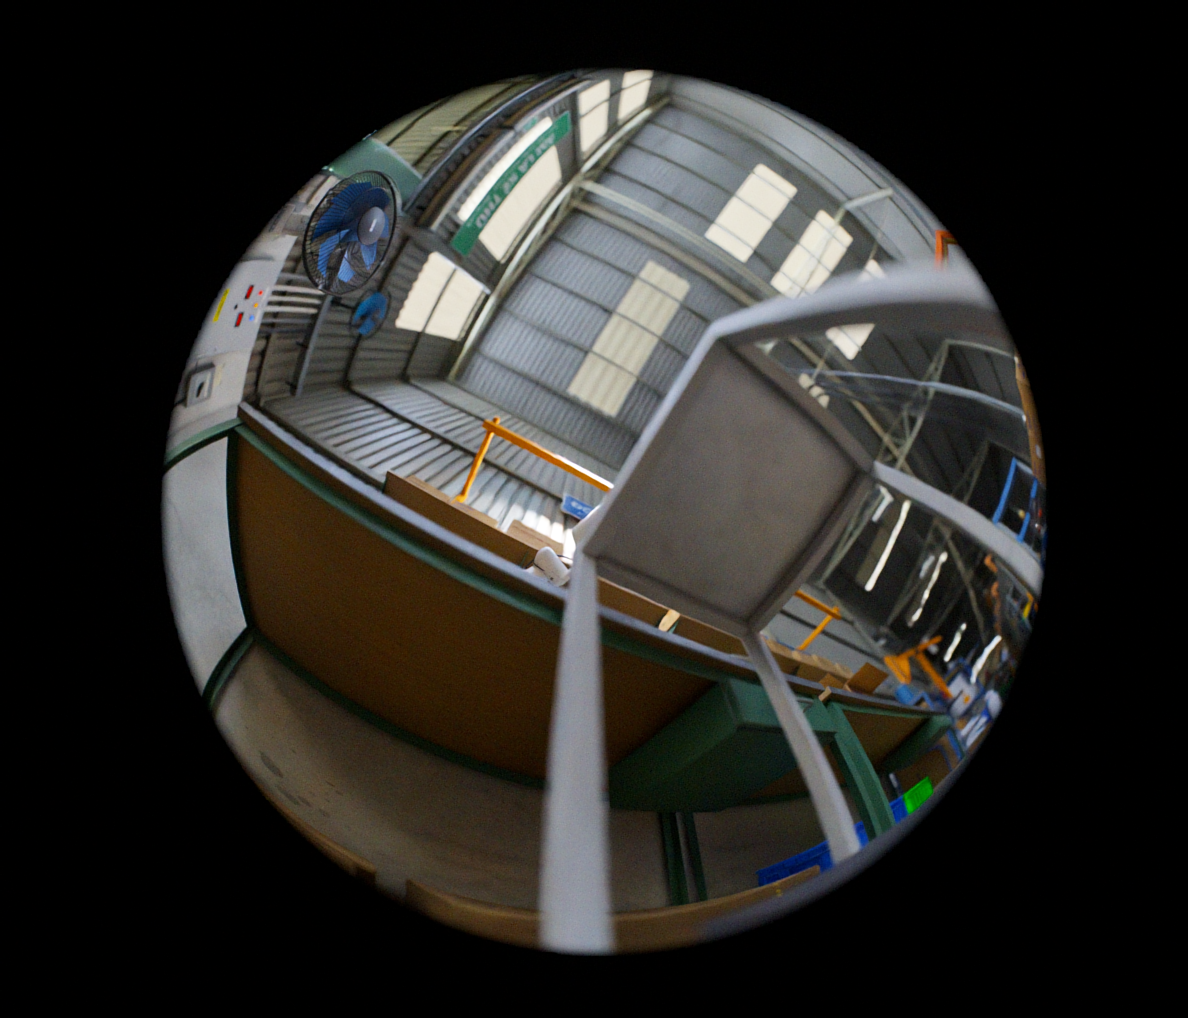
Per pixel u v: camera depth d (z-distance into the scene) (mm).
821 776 310
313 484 447
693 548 594
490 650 615
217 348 705
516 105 1411
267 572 545
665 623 1987
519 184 3136
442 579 549
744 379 483
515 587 557
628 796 620
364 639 613
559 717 281
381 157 1691
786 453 530
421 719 731
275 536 508
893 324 138
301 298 1479
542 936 112
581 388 6096
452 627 592
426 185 1726
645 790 593
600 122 2939
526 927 122
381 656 632
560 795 196
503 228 3812
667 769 581
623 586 583
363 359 2938
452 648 615
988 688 9617
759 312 303
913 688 2791
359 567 538
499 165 2432
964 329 79
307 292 1400
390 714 733
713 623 626
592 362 6002
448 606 572
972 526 266
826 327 211
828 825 235
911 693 2515
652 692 677
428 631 597
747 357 441
